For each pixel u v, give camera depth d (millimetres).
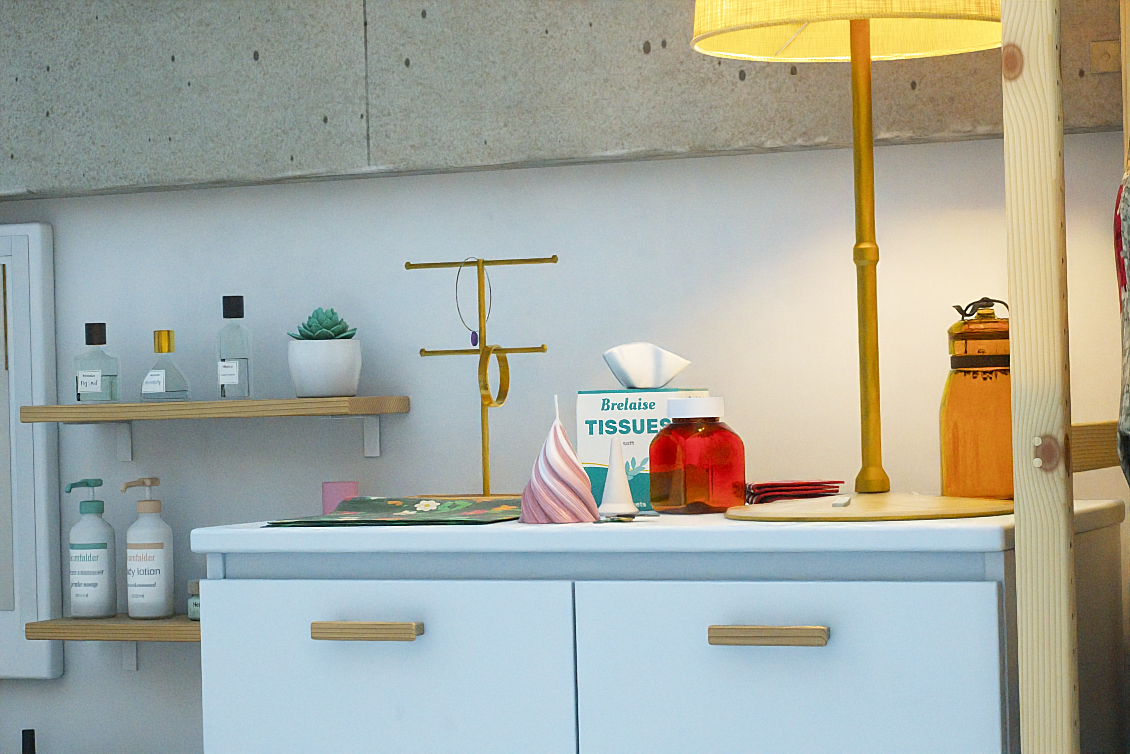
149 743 3357
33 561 3381
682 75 2999
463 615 2579
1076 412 2897
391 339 3222
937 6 2468
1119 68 2805
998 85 2858
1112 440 2535
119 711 3374
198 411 3153
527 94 3074
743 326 3046
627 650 2512
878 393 2608
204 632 2692
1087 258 2892
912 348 2969
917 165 2966
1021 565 2330
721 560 2501
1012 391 2334
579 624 2531
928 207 2961
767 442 3036
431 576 2619
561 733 2539
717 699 2477
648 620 2504
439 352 2995
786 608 2451
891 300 2978
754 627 2422
